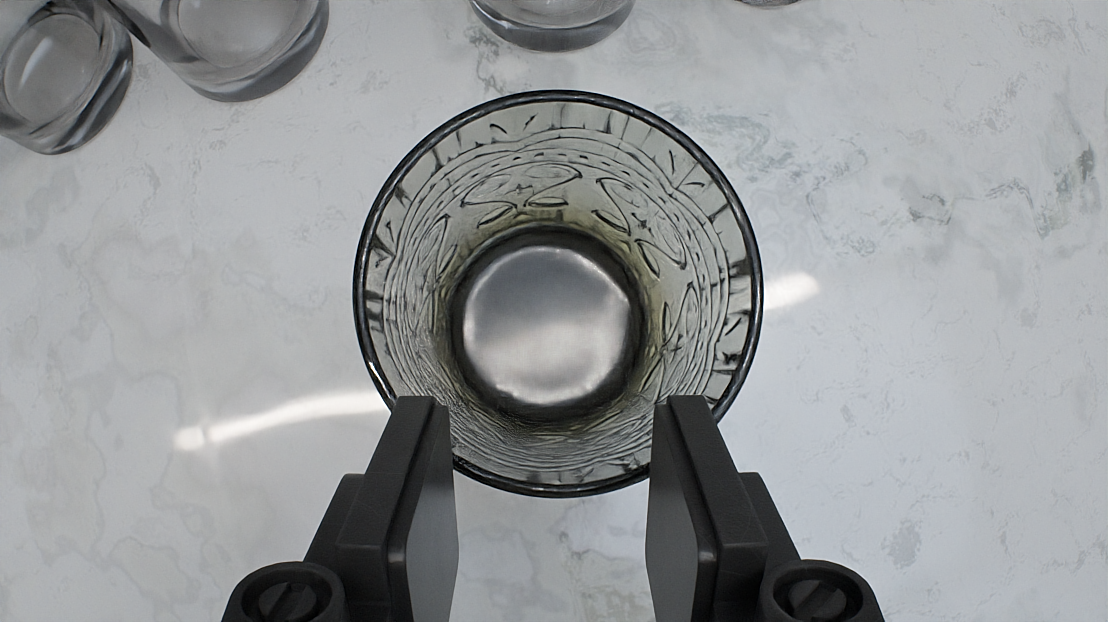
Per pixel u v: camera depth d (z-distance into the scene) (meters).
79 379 0.226
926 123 0.252
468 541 0.228
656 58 0.249
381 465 0.086
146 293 0.231
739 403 0.237
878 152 0.250
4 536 0.217
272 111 0.240
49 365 0.226
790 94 0.250
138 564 0.220
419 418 0.098
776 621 0.063
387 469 0.085
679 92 0.248
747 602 0.073
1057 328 0.247
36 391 0.225
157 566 0.221
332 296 0.234
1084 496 0.240
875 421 0.239
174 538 0.222
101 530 0.221
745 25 0.252
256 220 0.236
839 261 0.244
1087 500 0.240
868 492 0.236
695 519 0.078
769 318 0.241
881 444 0.238
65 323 0.228
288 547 0.225
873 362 0.241
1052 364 0.245
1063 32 0.263
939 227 0.248
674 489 0.089
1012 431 0.241
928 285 0.245
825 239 0.245
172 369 0.229
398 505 0.080
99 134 0.236
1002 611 0.233
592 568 0.229
